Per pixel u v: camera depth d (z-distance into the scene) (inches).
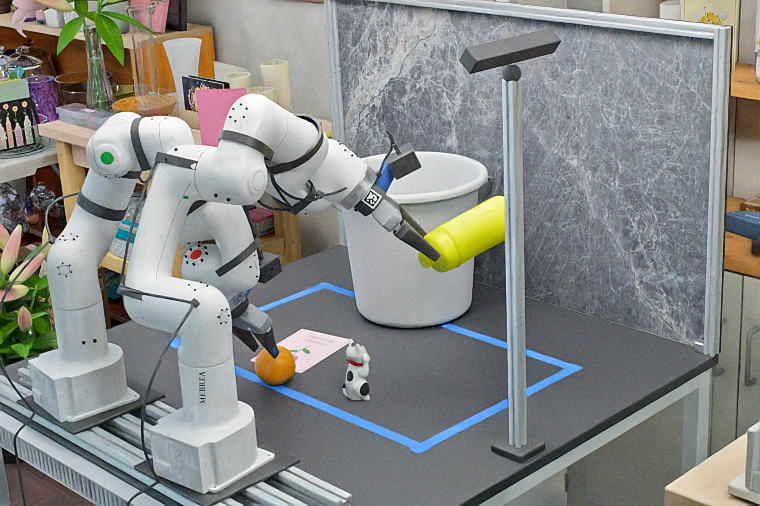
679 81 88.49
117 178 85.99
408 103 107.69
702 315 92.38
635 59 90.55
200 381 74.74
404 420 85.18
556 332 97.13
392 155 84.04
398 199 93.84
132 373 94.19
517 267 76.16
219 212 80.66
